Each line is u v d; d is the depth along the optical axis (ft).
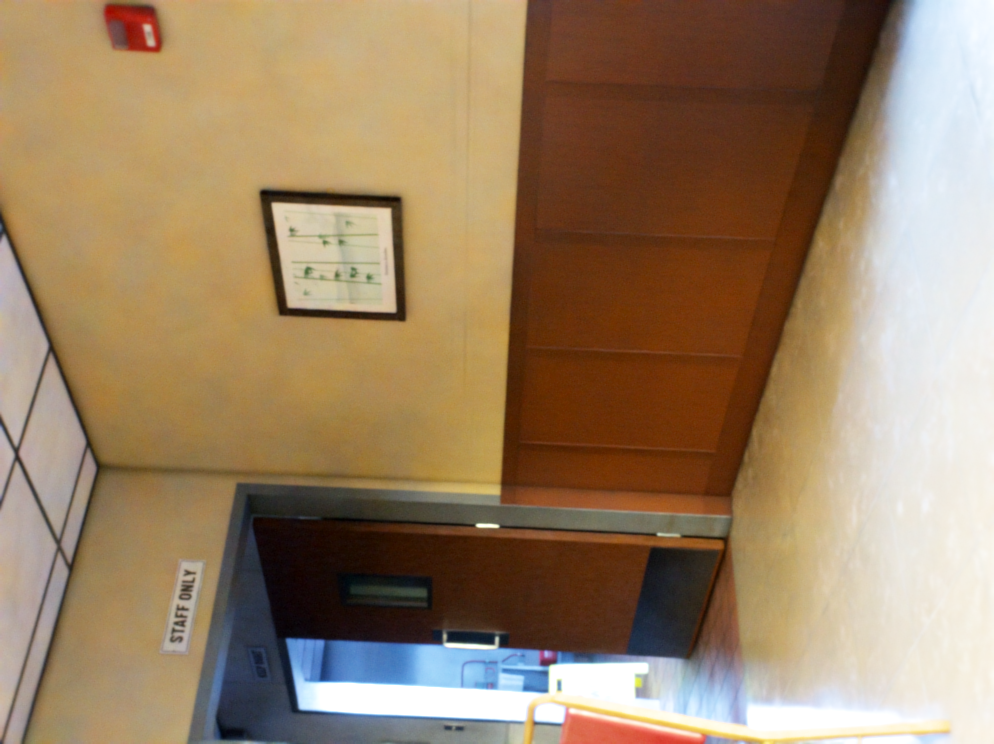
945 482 9.657
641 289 14.696
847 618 12.062
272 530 18.258
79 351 16.082
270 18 12.063
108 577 17.071
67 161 13.598
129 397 16.786
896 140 11.219
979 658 8.924
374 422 16.985
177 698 16.093
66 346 16.016
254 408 16.857
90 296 15.259
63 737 15.795
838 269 12.851
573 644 20.586
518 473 17.740
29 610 15.690
